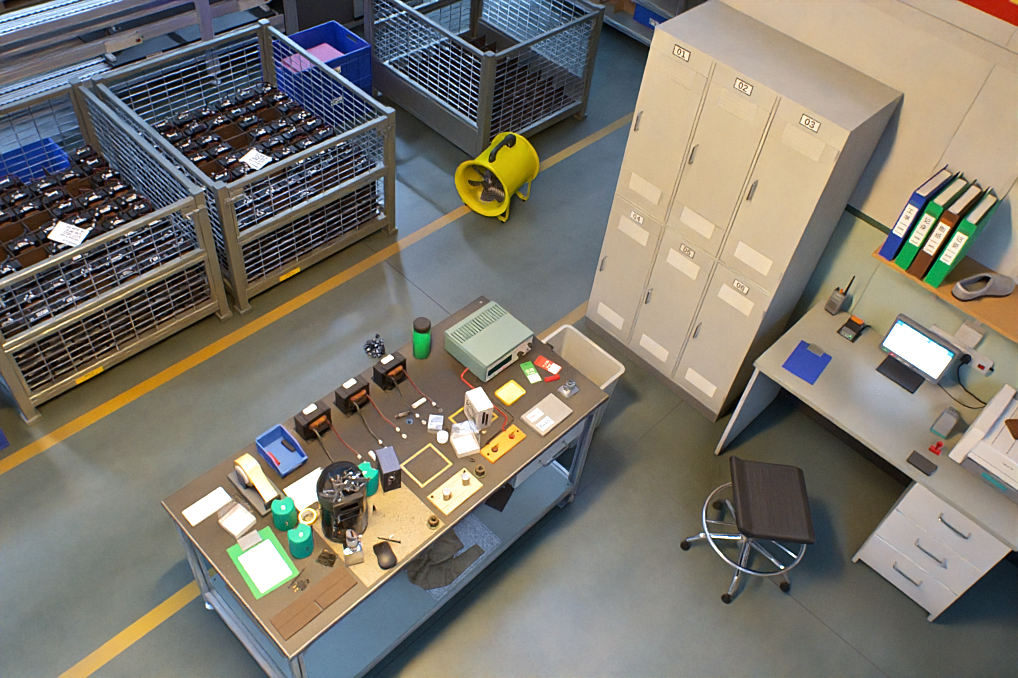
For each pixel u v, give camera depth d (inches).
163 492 147.82
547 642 137.23
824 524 158.02
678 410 172.59
